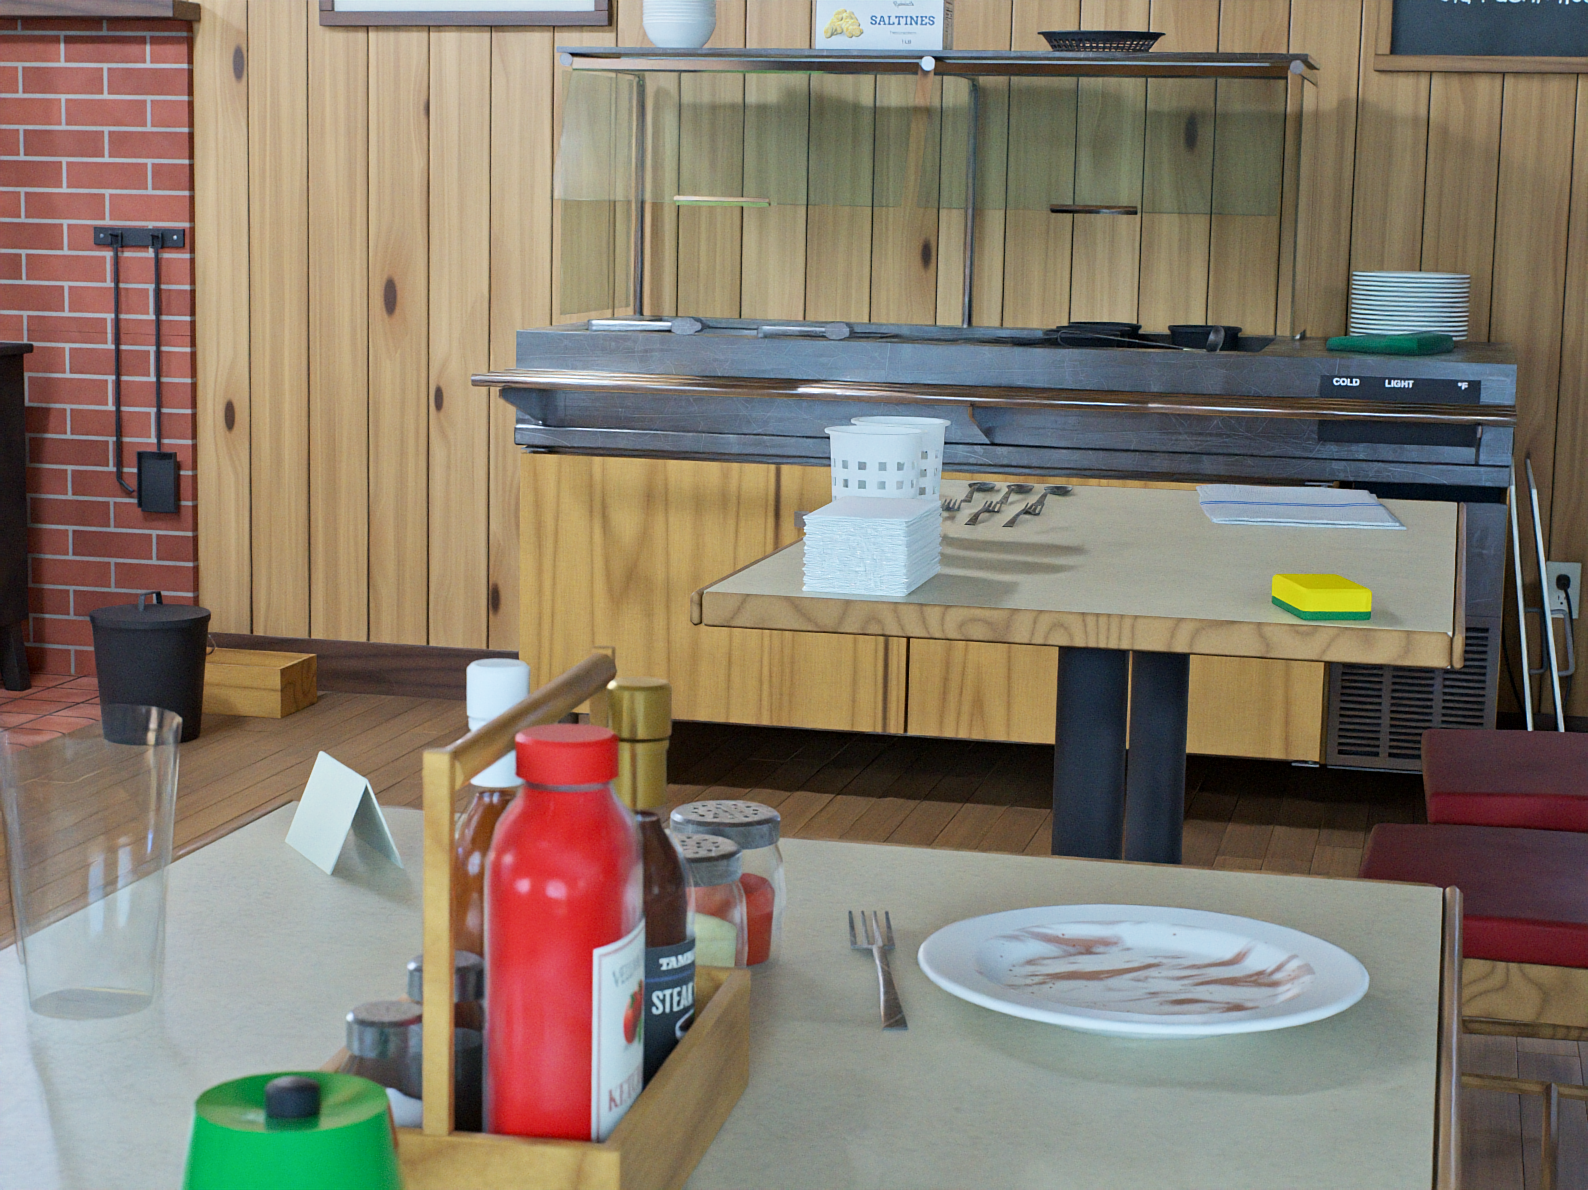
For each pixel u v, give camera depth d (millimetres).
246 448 6366
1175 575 3009
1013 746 5929
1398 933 1565
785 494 5287
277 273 6290
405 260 6215
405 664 6340
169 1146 1182
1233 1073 1310
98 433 6411
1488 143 5644
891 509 2886
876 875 1672
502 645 6287
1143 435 5112
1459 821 3363
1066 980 1431
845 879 1661
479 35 6104
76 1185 1134
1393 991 1451
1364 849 5061
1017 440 5168
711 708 5380
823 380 5170
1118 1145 1208
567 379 5092
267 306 6307
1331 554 3213
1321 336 5774
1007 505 3642
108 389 6390
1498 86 5625
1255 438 5066
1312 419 5038
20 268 6400
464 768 1029
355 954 1479
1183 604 2799
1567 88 5595
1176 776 3675
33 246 6385
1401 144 5685
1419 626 2687
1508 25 5591
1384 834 3136
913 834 5104
